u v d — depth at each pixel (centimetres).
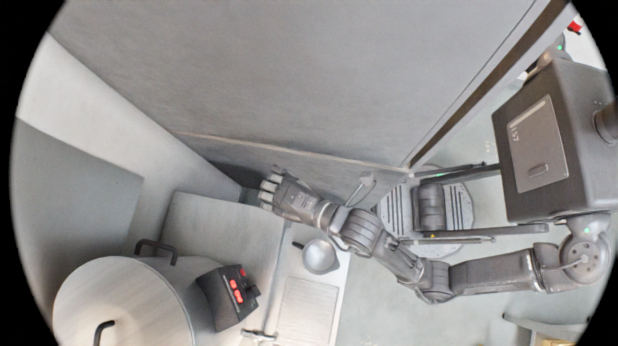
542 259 43.5
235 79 45.2
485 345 136.8
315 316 98.5
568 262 39.3
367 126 52.7
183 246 84.5
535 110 48.2
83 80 48.9
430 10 25.3
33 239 41.9
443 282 57.7
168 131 80.2
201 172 107.1
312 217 50.6
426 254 127.9
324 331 97.0
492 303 142.7
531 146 49.6
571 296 140.3
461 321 141.1
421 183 129.8
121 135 62.8
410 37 29.4
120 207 66.1
